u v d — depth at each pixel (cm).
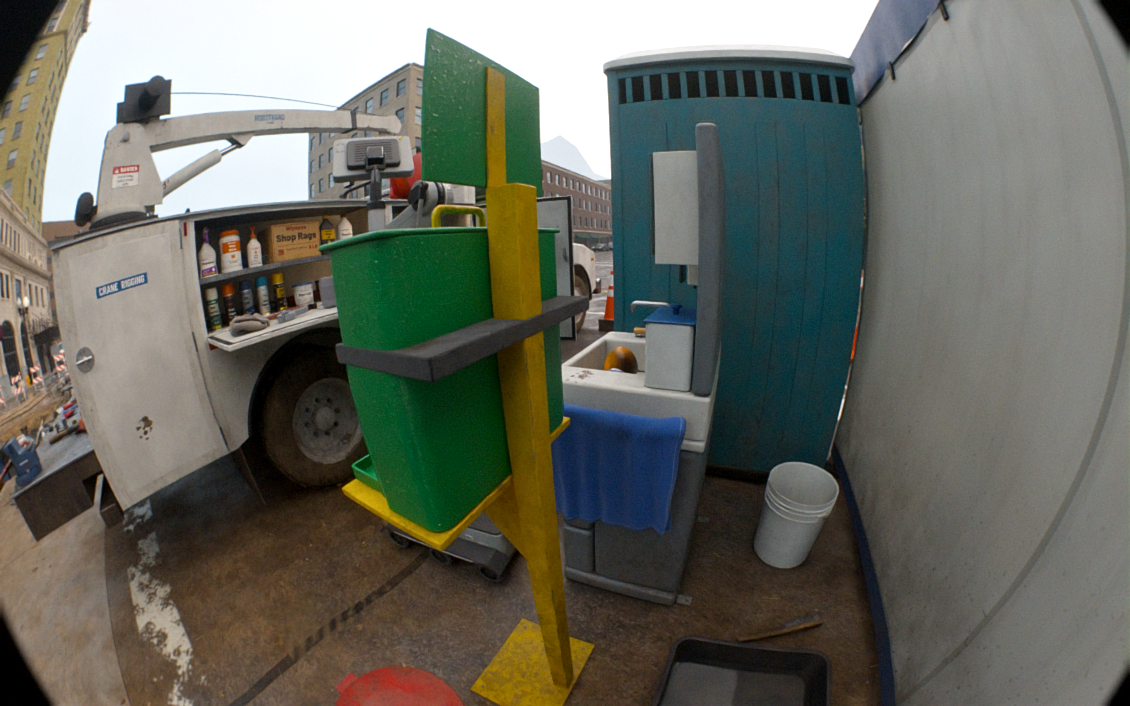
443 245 38.0
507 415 51.9
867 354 136.6
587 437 91.2
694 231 77.0
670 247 80.4
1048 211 23.0
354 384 39.1
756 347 153.6
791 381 151.4
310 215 174.2
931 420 75.1
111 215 49.1
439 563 131.8
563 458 95.8
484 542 125.0
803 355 145.2
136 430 67.0
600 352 134.9
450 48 31.0
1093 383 15.0
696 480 93.1
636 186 154.3
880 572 82.0
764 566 121.9
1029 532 24.6
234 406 115.6
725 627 98.1
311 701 58.8
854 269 125.1
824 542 126.6
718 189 68.9
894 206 100.4
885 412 110.1
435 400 39.6
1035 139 20.3
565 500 100.0
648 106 139.1
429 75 29.8
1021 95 18.8
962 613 35.1
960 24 25.6
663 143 142.2
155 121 57.8
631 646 95.9
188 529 110.3
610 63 135.1
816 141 114.4
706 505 164.3
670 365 87.0
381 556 131.2
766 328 149.3
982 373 51.4
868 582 87.8
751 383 159.2
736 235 143.5
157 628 48.1
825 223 124.6
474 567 131.4
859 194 114.2
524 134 48.3
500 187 41.5
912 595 58.6
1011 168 31.2
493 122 40.8
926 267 81.0
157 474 74.5
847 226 121.1
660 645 95.1
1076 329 19.6
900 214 96.3
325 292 131.8
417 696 47.7
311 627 87.6
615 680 83.6
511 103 43.9
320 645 81.4
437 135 33.4
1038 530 22.3
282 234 135.2
